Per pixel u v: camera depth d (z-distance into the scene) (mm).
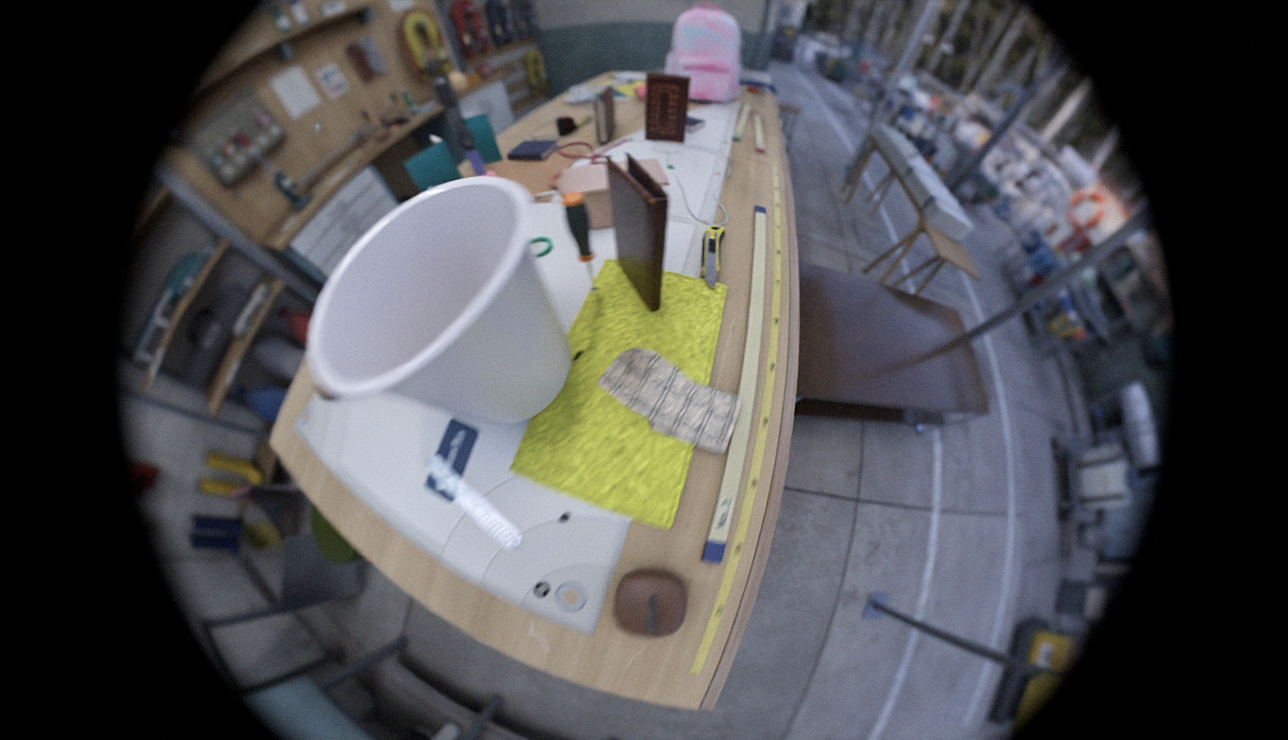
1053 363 1310
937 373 808
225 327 522
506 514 343
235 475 634
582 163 707
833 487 1053
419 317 335
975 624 593
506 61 1788
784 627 803
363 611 715
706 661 255
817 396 788
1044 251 1138
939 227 953
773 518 342
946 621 660
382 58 796
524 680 693
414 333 328
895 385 791
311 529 597
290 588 403
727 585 305
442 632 750
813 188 2023
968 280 1679
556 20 1720
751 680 700
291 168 694
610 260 526
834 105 3753
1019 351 1362
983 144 1371
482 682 661
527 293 238
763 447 385
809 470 1092
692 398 395
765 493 358
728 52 761
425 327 349
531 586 301
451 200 264
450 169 590
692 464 378
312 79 511
